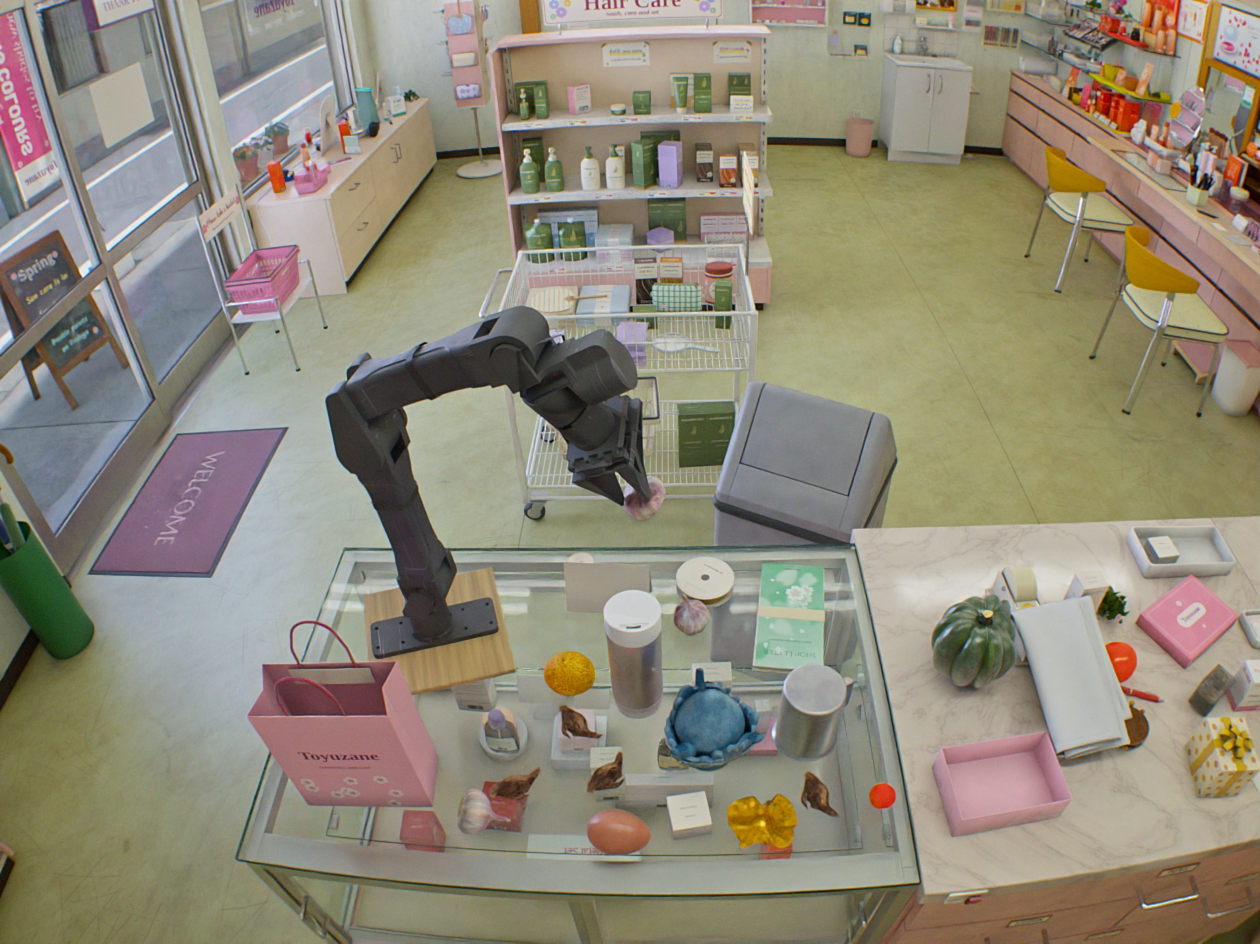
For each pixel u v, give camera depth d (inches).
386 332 154.42
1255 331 118.26
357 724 34.59
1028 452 116.04
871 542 53.00
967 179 212.16
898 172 215.66
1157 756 38.15
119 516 115.73
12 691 88.44
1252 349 116.82
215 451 127.18
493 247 182.85
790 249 174.07
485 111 233.13
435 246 186.20
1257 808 34.39
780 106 228.63
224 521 113.19
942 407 125.88
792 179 210.67
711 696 38.21
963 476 112.60
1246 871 36.82
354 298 167.74
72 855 71.07
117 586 103.56
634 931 48.26
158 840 73.49
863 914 38.55
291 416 133.91
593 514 110.74
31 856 70.36
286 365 147.73
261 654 93.78
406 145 203.27
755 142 141.80
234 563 106.46
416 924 48.85
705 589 49.57
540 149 140.75
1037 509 106.27
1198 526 49.79
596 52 131.92
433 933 48.36
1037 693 42.56
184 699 88.33
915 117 212.52
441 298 164.05
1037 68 206.74
